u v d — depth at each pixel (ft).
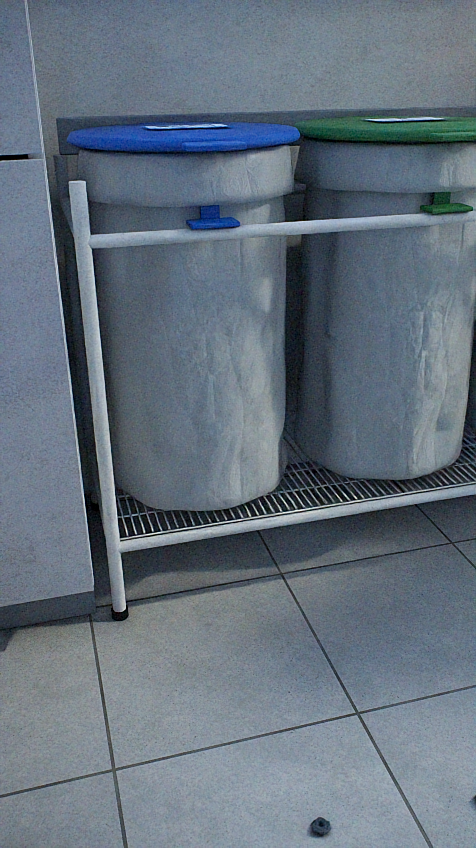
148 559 4.087
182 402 3.394
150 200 3.009
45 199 2.679
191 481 3.556
